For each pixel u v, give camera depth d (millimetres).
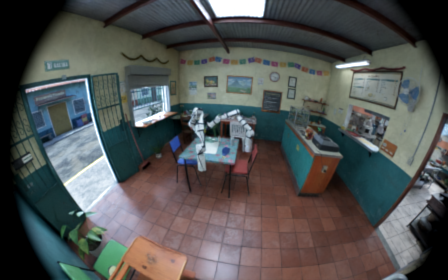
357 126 3546
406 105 794
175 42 2646
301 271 991
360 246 1053
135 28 1505
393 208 990
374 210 1344
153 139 3156
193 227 1546
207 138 2274
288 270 1030
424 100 546
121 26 1258
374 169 1548
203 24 1712
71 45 644
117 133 1865
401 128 996
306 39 1995
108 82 1520
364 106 1845
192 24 1737
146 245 633
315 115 3744
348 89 2323
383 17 482
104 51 1211
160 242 1263
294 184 2348
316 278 872
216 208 1879
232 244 1371
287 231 1518
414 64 555
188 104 4244
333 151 1734
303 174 2032
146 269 490
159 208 1742
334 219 1585
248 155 3398
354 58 1879
